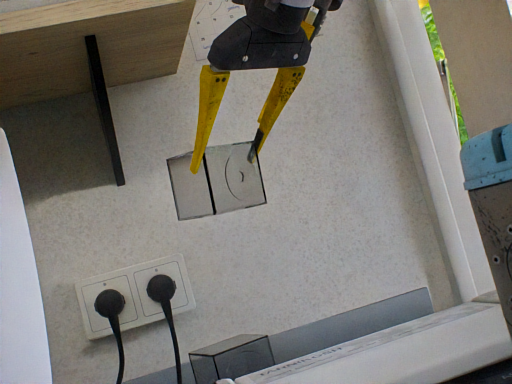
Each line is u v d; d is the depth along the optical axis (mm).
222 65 603
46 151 884
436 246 990
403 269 974
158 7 675
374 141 989
